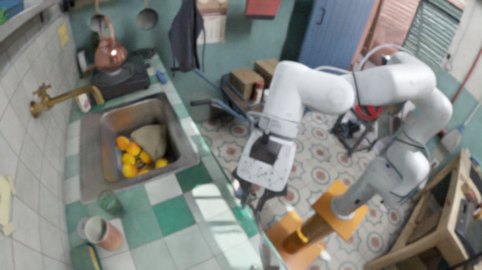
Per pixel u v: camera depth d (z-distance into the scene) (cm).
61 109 58.4
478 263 33.3
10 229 14.9
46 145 41.1
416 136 43.1
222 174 60.8
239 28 144.7
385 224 140.3
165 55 129.1
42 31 41.7
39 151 36.0
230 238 47.5
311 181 166.1
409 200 159.9
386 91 33.1
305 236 94.6
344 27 156.2
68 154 54.6
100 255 36.7
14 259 12.5
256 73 162.7
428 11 256.6
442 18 232.5
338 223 71.2
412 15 293.1
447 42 246.9
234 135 191.4
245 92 148.5
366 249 124.3
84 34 84.7
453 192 79.4
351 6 139.8
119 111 74.6
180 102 81.6
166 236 45.0
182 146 65.6
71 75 75.9
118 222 44.4
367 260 117.6
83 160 54.4
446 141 122.8
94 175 51.8
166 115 75.6
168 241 44.2
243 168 38.9
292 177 166.7
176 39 101.5
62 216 38.3
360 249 124.5
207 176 59.5
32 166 30.6
